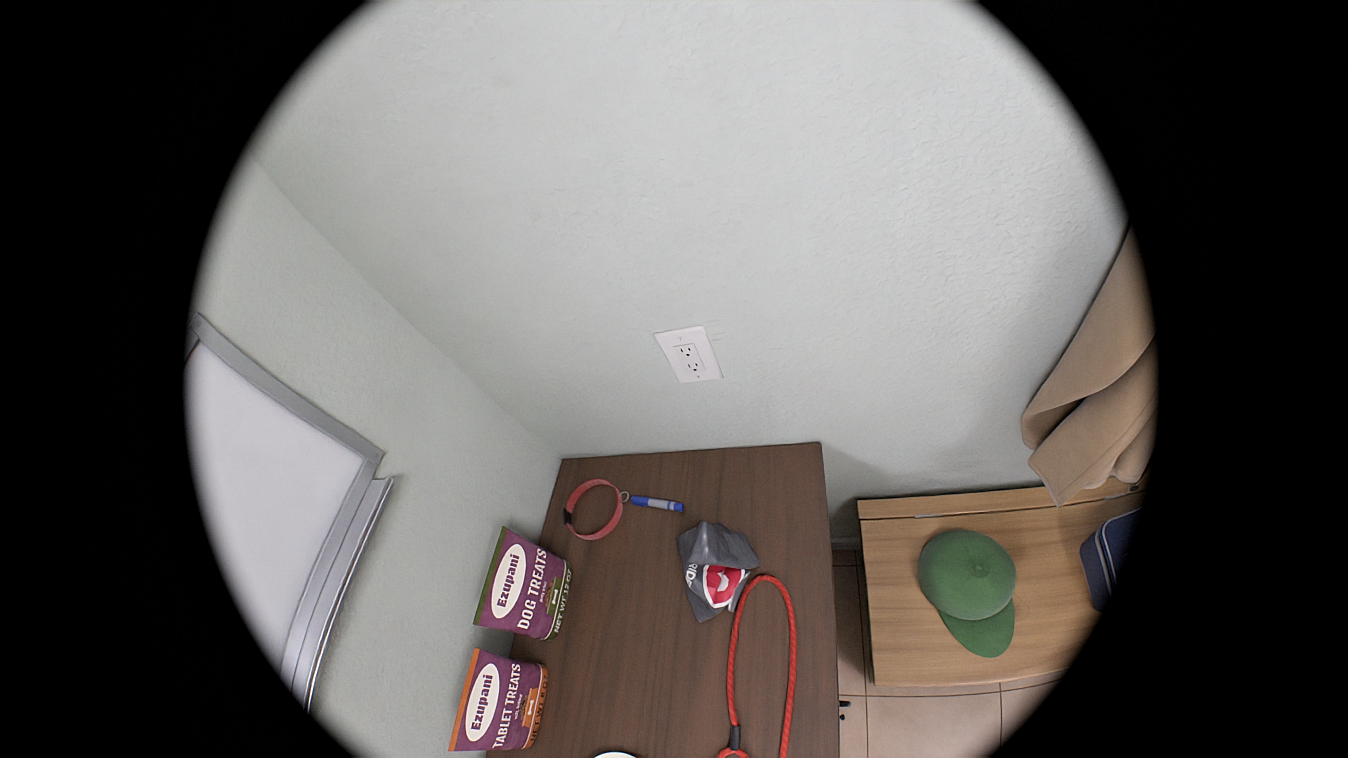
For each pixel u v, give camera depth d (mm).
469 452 796
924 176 410
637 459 967
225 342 417
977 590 709
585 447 995
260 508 442
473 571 764
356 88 389
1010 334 561
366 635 551
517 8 330
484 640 760
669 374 730
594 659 734
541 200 489
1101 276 457
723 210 475
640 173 450
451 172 468
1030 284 490
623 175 454
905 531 915
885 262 501
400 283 624
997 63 310
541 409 877
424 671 628
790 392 731
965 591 721
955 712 981
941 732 964
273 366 486
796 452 845
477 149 443
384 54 361
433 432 724
